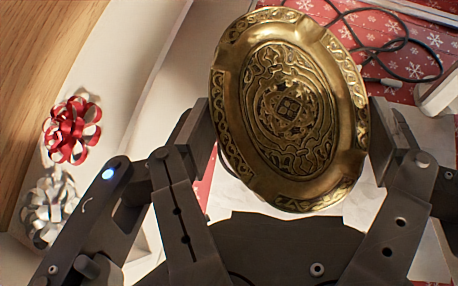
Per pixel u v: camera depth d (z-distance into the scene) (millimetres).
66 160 228
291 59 110
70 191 221
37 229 213
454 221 66
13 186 233
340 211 356
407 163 68
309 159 110
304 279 50
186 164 95
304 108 109
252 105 115
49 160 245
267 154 114
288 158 113
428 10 408
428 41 404
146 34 267
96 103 253
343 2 453
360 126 100
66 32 251
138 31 271
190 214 62
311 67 108
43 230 206
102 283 61
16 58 202
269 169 114
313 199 106
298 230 60
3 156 215
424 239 320
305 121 109
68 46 260
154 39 263
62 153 218
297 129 111
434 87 72
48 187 211
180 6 271
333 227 59
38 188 211
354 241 55
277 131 113
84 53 277
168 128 435
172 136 105
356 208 353
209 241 55
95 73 265
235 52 113
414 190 61
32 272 185
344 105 104
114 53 268
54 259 60
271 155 114
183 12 273
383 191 352
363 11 441
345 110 104
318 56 106
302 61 108
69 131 219
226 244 60
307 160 111
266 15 106
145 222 398
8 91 204
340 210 357
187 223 60
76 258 60
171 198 67
